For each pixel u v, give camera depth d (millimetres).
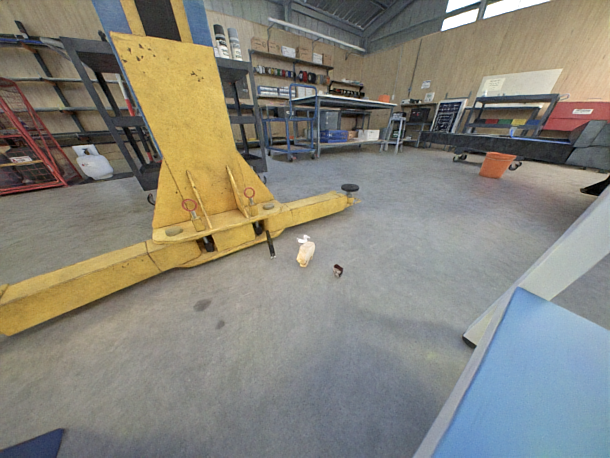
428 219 1070
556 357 218
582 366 207
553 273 280
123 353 433
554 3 2477
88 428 314
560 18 2490
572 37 2473
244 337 474
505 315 274
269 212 785
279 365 418
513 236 903
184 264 662
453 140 1547
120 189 1618
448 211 1171
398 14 4343
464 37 3438
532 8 2661
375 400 361
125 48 428
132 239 886
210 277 664
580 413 170
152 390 371
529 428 164
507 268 696
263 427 327
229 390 375
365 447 304
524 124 2216
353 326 501
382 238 891
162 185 614
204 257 697
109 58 858
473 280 644
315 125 5191
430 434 195
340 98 2705
